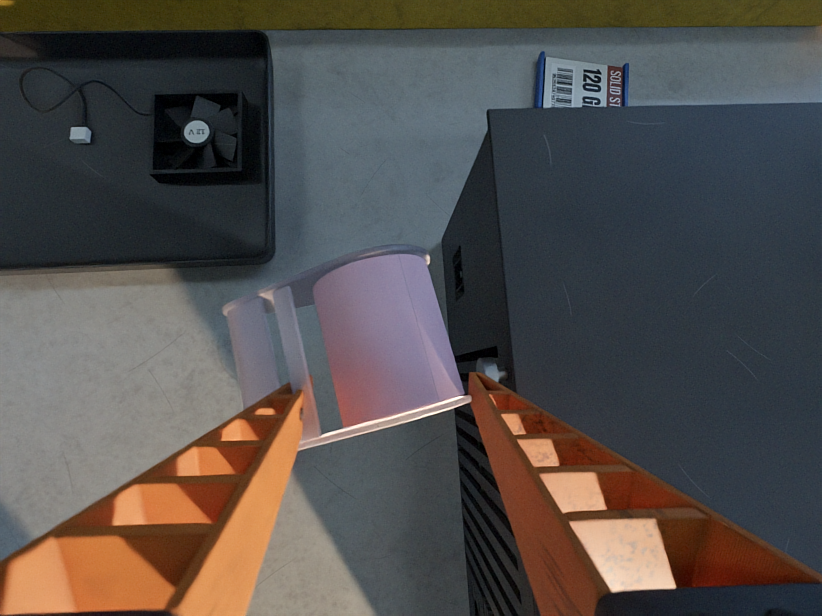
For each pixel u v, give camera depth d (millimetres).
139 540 69
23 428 300
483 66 367
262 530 90
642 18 371
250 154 338
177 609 55
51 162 327
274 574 294
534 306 160
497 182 167
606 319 160
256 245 326
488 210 191
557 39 376
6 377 304
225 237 326
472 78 365
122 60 341
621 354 159
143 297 319
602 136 173
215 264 309
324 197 340
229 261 298
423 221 341
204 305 321
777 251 169
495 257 184
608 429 154
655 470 152
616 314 161
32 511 292
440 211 344
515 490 95
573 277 162
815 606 55
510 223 164
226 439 108
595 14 363
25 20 335
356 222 338
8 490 293
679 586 77
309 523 301
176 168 332
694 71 379
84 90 338
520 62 370
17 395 303
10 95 334
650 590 57
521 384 155
